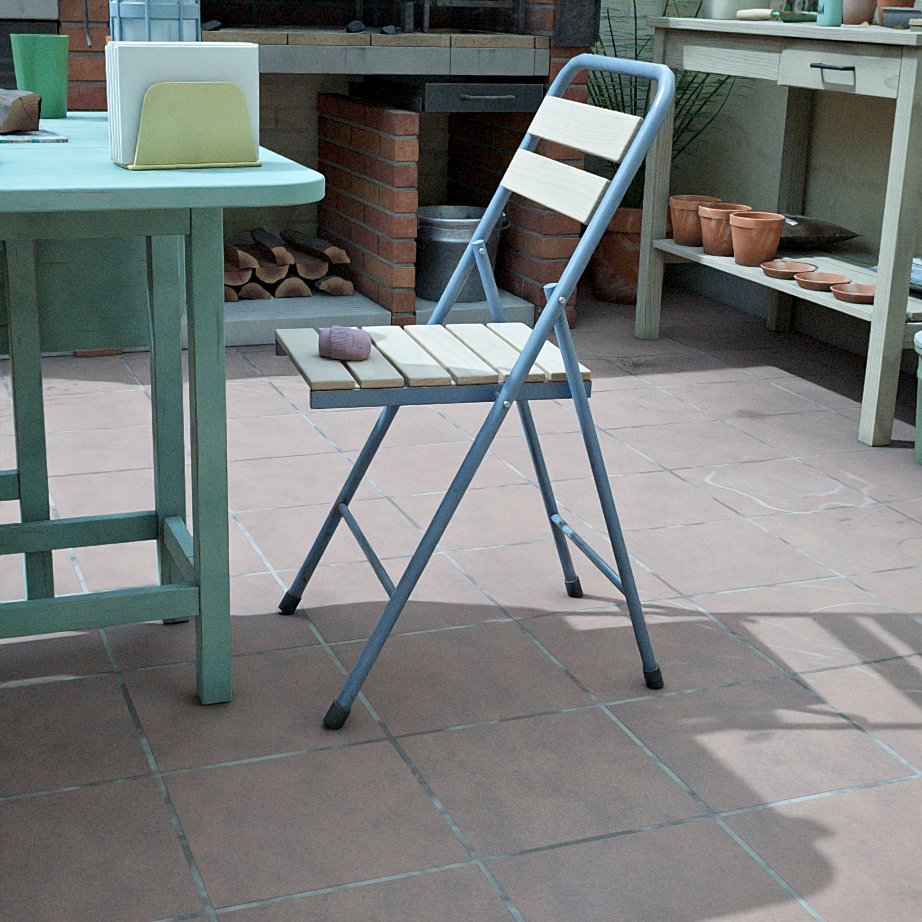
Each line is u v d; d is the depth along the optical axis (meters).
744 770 1.872
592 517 2.754
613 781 1.836
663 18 3.873
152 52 1.469
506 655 2.174
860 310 3.251
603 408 3.475
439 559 2.531
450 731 1.948
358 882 1.616
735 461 3.110
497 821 1.741
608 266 4.603
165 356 2.122
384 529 2.662
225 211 4.576
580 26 3.994
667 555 2.580
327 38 3.786
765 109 4.393
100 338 2.194
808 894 1.617
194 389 1.864
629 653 2.193
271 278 4.202
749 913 1.581
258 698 2.021
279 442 3.145
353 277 4.390
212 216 1.806
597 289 4.678
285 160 1.604
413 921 1.550
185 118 1.494
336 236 4.526
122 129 1.476
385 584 1.965
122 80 1.462
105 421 3.256
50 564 2.196
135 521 2.194
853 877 1.651
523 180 2.092
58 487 2.829
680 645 2.225
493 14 4.339
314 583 2.413
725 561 2.560
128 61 1.460
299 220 4.669
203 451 1.890
